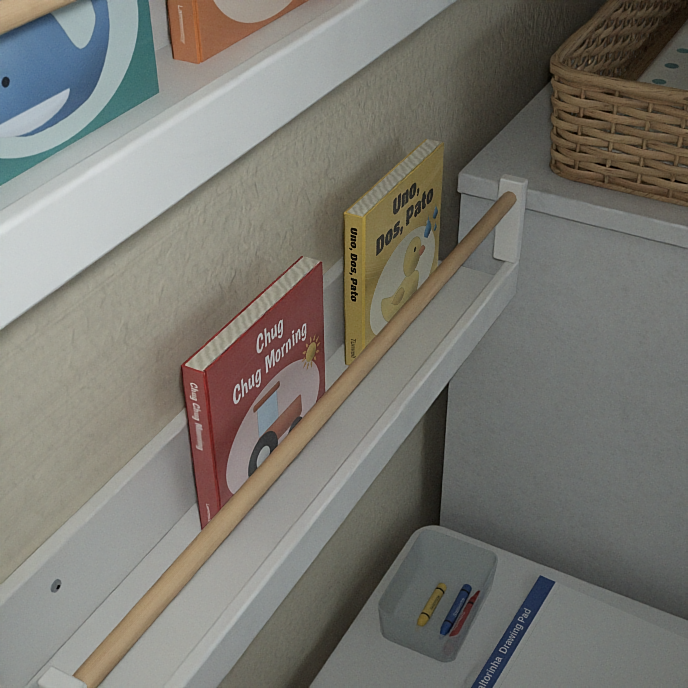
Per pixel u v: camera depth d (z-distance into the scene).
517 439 1.180
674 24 1.324
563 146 0.991
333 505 0.758
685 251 0.959
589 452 1.139
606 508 1.170
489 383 1.157
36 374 0.601
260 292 0.807
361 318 0.878
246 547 0.747
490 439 1.200
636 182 0.973
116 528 0.700
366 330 0.891
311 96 0.560
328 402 0.720
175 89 0.548
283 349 0.754
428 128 1.008
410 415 0.852
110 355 0.659
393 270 0.906
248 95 0.506
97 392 0.658
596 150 0.973
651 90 0.910
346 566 1.157
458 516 1.295
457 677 1.089
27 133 0.469
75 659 0.672
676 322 1.002
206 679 0.652
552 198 0.983
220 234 0.733
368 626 1.143
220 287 0.753
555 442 1.155
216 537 0.624
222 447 0.715
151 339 0.694
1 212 0.395
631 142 0.953
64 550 0.654
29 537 0.639
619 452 1.119
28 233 0.399
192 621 0.696
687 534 1.133
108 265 0.631
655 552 1.169
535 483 1.202
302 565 0.738
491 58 1.105
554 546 1.241
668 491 1.114
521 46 1.178
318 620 1.127
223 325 0.772
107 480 0.696
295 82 0.541
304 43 0.538
